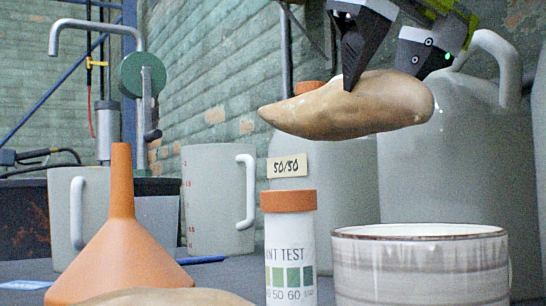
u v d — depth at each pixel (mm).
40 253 1050
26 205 1053
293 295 315
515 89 466
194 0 1927
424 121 365
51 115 3558
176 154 2150
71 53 3651
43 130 3528
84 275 446
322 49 1110
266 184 1362
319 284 570
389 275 278
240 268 710
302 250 319
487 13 715
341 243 304
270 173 705
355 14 356
